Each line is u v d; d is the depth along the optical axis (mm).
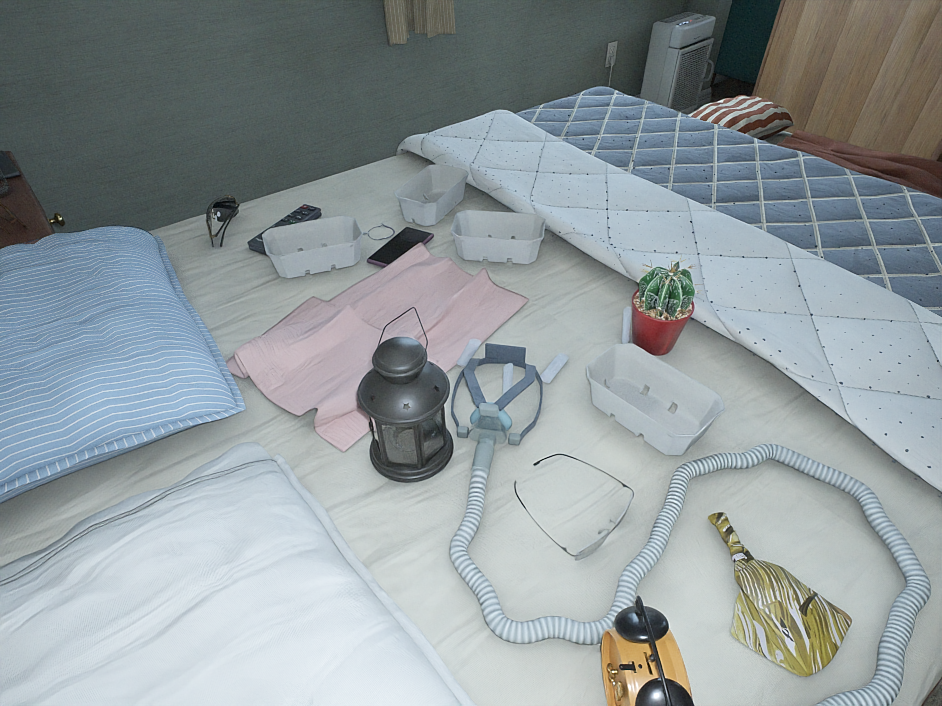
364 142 2548
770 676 636
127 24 1854
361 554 744
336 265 1201
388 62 2424
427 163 1580
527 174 1460
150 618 550
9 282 943
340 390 891
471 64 2669
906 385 908
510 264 1219
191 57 1999
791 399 929
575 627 650
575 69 3066
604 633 604
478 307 1107
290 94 2254
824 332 1003
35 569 628
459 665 645
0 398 768
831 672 639
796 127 2694
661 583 711
